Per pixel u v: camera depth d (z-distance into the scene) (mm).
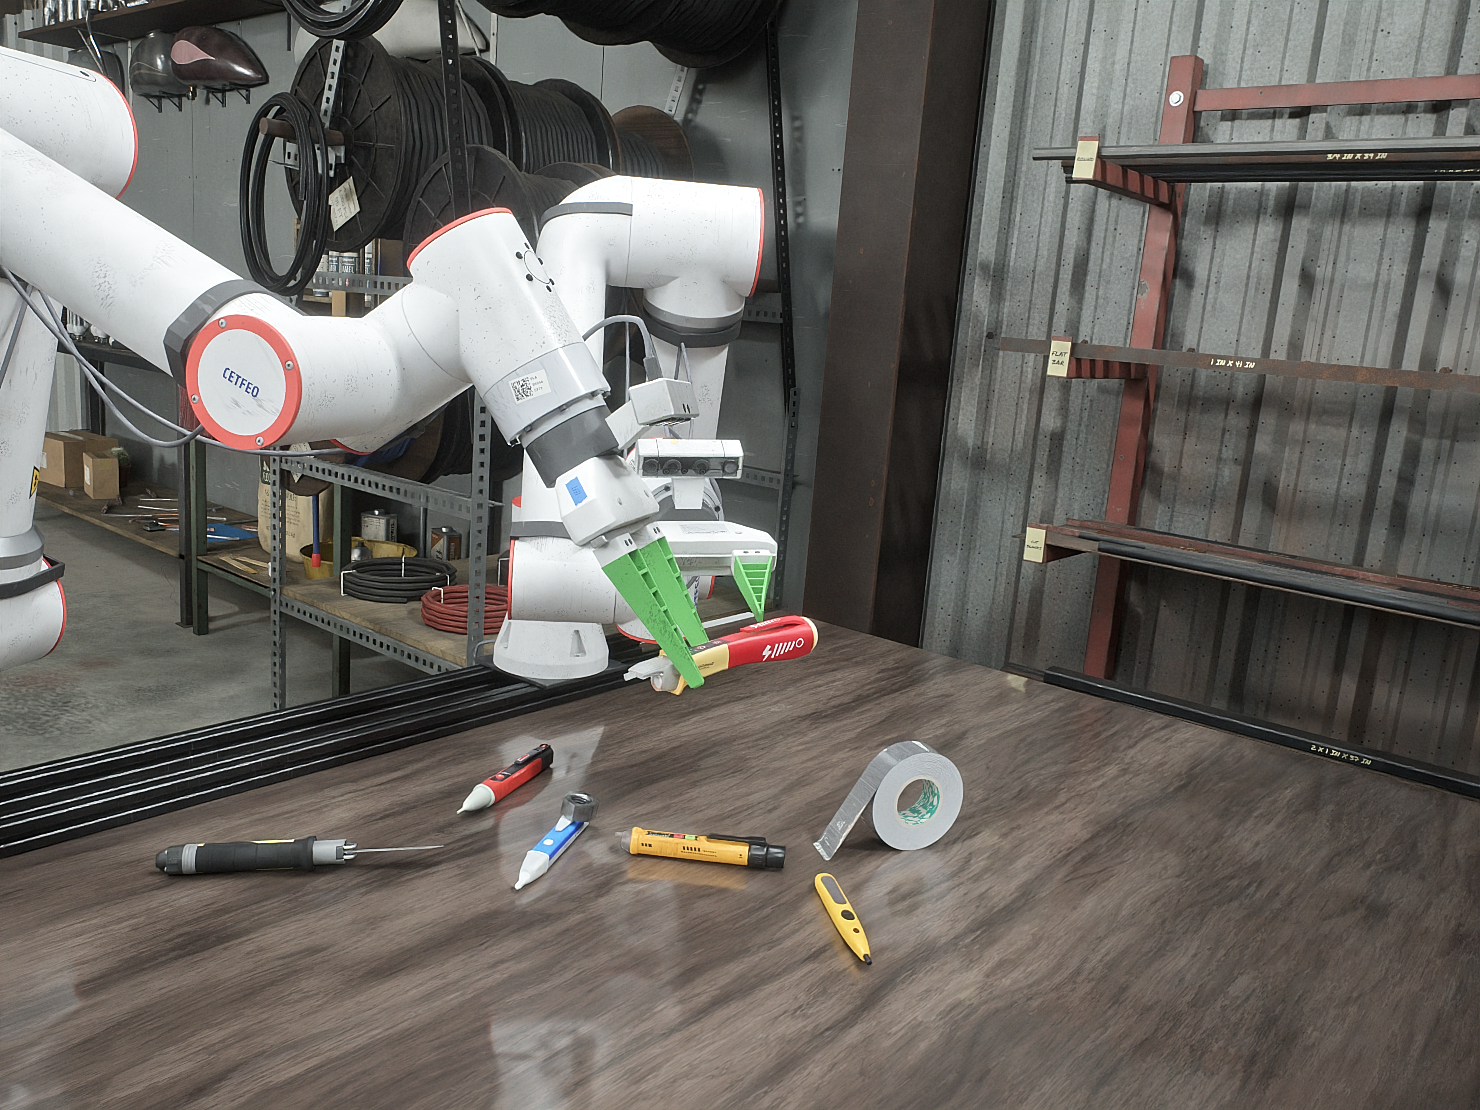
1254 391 2333
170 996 832
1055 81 2528
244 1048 783
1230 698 2404
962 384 2718
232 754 1247
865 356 2474
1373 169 1920
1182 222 2361
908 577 2802
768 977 914
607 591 1126
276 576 2754
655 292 1284
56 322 930
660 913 997
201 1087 743
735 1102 767
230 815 1115
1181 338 2408
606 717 1453
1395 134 2131
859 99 2417
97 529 5504
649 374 762
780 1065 808
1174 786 1371
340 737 1245
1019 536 2190
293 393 681
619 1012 854
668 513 1006
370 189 2393
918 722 1523
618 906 1003
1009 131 2608
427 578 2713
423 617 2552
